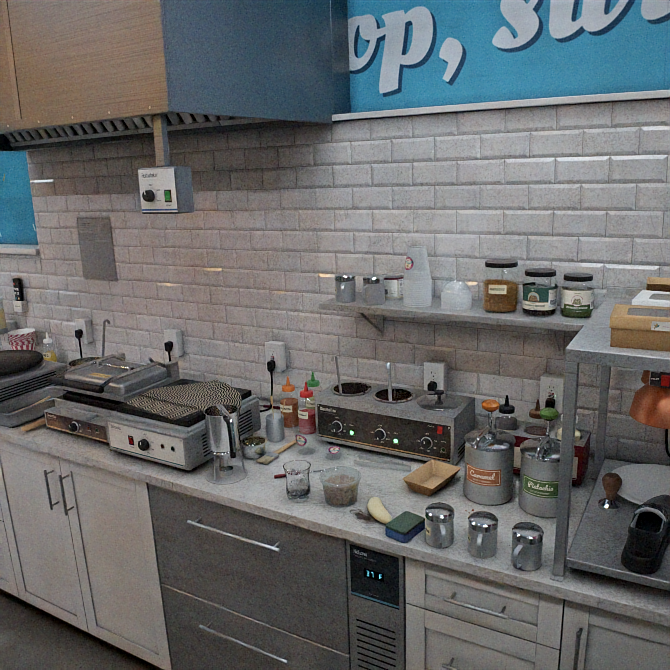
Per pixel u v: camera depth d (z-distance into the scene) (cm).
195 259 272.1
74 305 319.2
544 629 150.3
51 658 252.9
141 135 261.0
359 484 195.3
